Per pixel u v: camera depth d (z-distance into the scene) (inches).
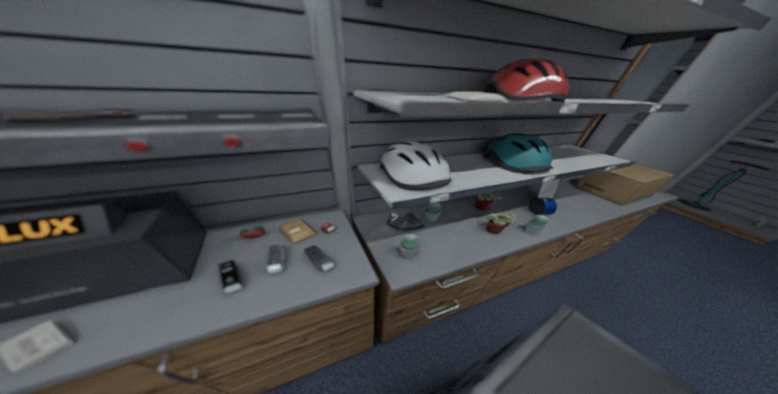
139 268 18.84
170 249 20.24
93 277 17.83
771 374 44.74
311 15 19.65
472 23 25.22
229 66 19.91
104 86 17.89
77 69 16.82
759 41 53.49
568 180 58.53
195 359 21.31
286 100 23.33
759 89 73.35
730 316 55.79
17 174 19.36
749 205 90.82
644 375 14.19
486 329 49.33
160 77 18.74
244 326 20.71
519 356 14.79
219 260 24.43
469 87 30.51
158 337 17.44
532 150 31.11
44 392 16.47
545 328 16.56
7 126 13.05
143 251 17.97
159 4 16.27
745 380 43.53
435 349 45.16
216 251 25.55
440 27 24.26
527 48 29.92
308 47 21.13
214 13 17.54
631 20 27.64
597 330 16.59
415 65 26.37
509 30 27.36
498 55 29.01
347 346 35.91
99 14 15.59
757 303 59.74
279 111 21.89
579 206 46.59
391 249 32.17
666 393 13.42
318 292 21.71
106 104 18.60
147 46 17.68
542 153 31.16
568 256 54.11
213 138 15.01
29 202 20.92
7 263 14.90
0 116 14.76
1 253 15.14
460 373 41.78
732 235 87.50
